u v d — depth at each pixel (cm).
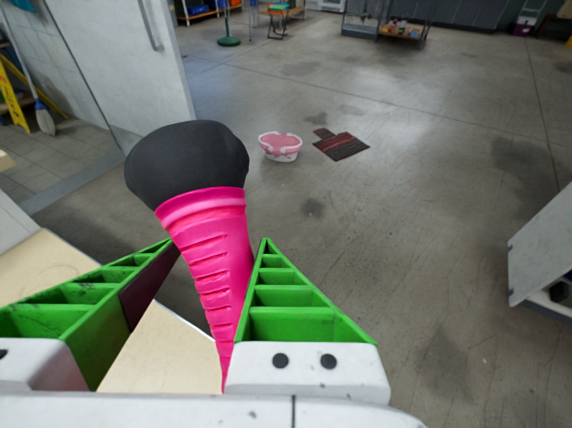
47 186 196.1
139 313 11.0
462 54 443.2
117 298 9.7
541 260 131.4
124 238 166.3
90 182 201.3
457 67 398.7
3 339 7.5
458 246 168.5
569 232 120.6
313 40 477.8
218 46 439.7
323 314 8.7
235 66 378.0
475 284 150.4
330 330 9.0
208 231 12.1
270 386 6.3
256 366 6.7
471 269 157.1
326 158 230.3
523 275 140.6
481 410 110.4
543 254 131.9
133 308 10.6
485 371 120.4
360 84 344.6
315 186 204.7
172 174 11.2
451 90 338.7
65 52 203.9
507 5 538.7
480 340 129.6
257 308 8.8
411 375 118.6
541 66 411.5
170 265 13.8
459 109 302.0
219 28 518.3
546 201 199.6
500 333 132.1
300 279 10.7
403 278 151.9
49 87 254.1
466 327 133.7
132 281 10.5
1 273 46.4
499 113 297.7
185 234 12.1
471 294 146.1
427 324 134.3
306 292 10.0
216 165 11.8
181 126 11.7
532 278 132.4
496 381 117.8
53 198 188.3
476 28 544.5
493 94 333.4
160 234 169.1
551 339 130.8
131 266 12.6
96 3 132.9
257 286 10.1
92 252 158.6
